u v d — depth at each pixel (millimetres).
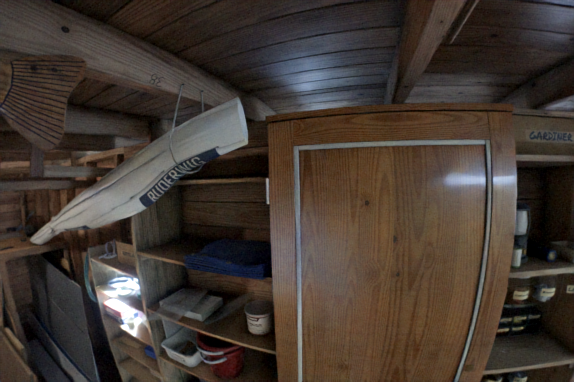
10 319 1125
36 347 1534
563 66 428
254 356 978
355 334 569
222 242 924
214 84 743
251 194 1035
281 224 621
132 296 1045
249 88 925
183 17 400
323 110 572
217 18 424
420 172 508
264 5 396
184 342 1037
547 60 443
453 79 765
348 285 574
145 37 443
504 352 488
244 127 587
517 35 378
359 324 565
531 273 416
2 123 462
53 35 247
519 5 277
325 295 596
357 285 566
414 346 513
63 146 1115
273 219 629
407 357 519
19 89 204
